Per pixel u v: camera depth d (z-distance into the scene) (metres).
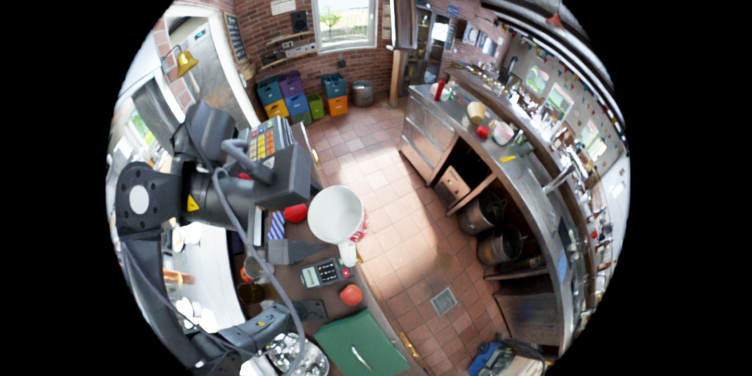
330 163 1.808
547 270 0.362
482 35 1.939
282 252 0.117
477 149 0.811
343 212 0.291
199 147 0.080
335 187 0.224
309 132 2.134
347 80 2.293
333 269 0.404
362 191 1.608
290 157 0.097
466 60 2.733
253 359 0.138
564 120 1.746
